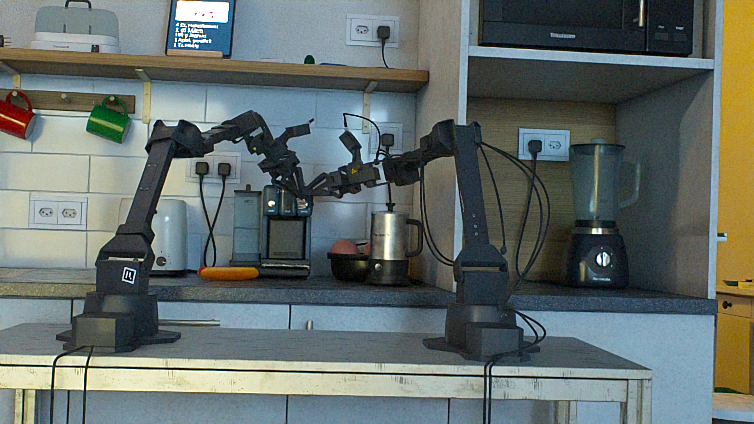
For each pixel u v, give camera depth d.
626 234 2.662
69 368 1.495
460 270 1.752
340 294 2.050
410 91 2.676
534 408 2.112
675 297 2.189
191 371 1.507
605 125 2.768
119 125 2.528
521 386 1.540
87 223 2.599
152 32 2.633
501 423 2.103
